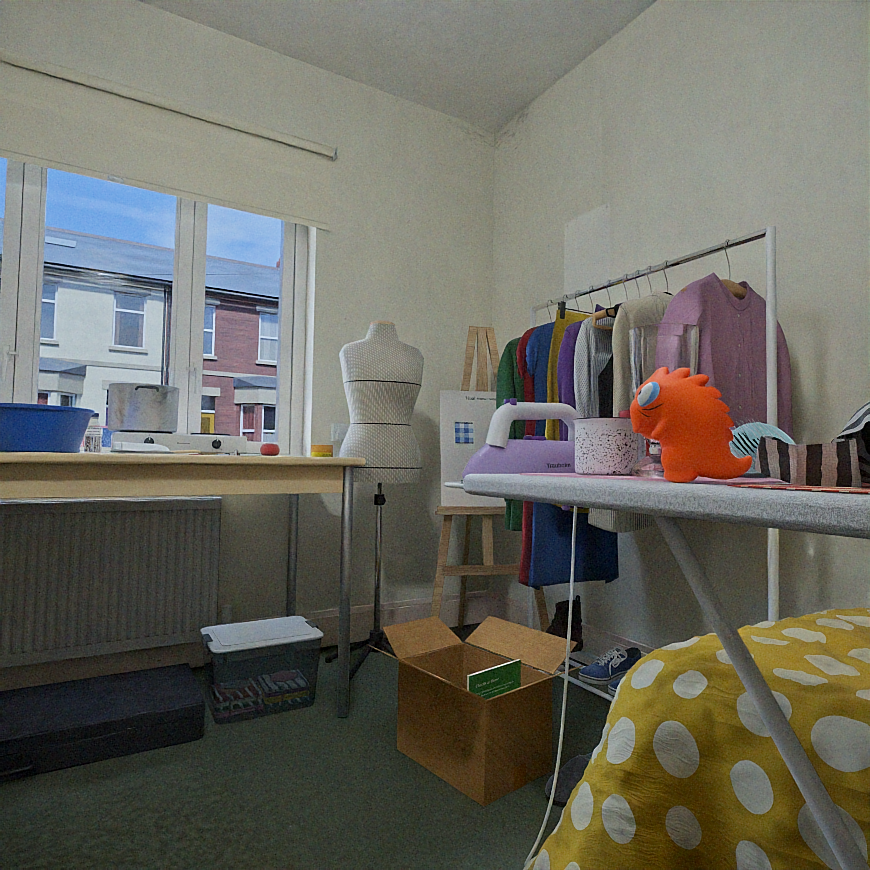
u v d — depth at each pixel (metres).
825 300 1.780
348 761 1.709
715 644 1.106
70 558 2.166
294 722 1.953
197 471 1.784
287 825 1.408
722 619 0.652
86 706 1.776
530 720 1.621
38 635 2.107
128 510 2.262
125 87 2.338
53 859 1.277
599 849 0.982
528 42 2.625
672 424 0.605
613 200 2.541
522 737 1.598
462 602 3.035
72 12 2.301
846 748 0.789
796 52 1.882
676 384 0.607
